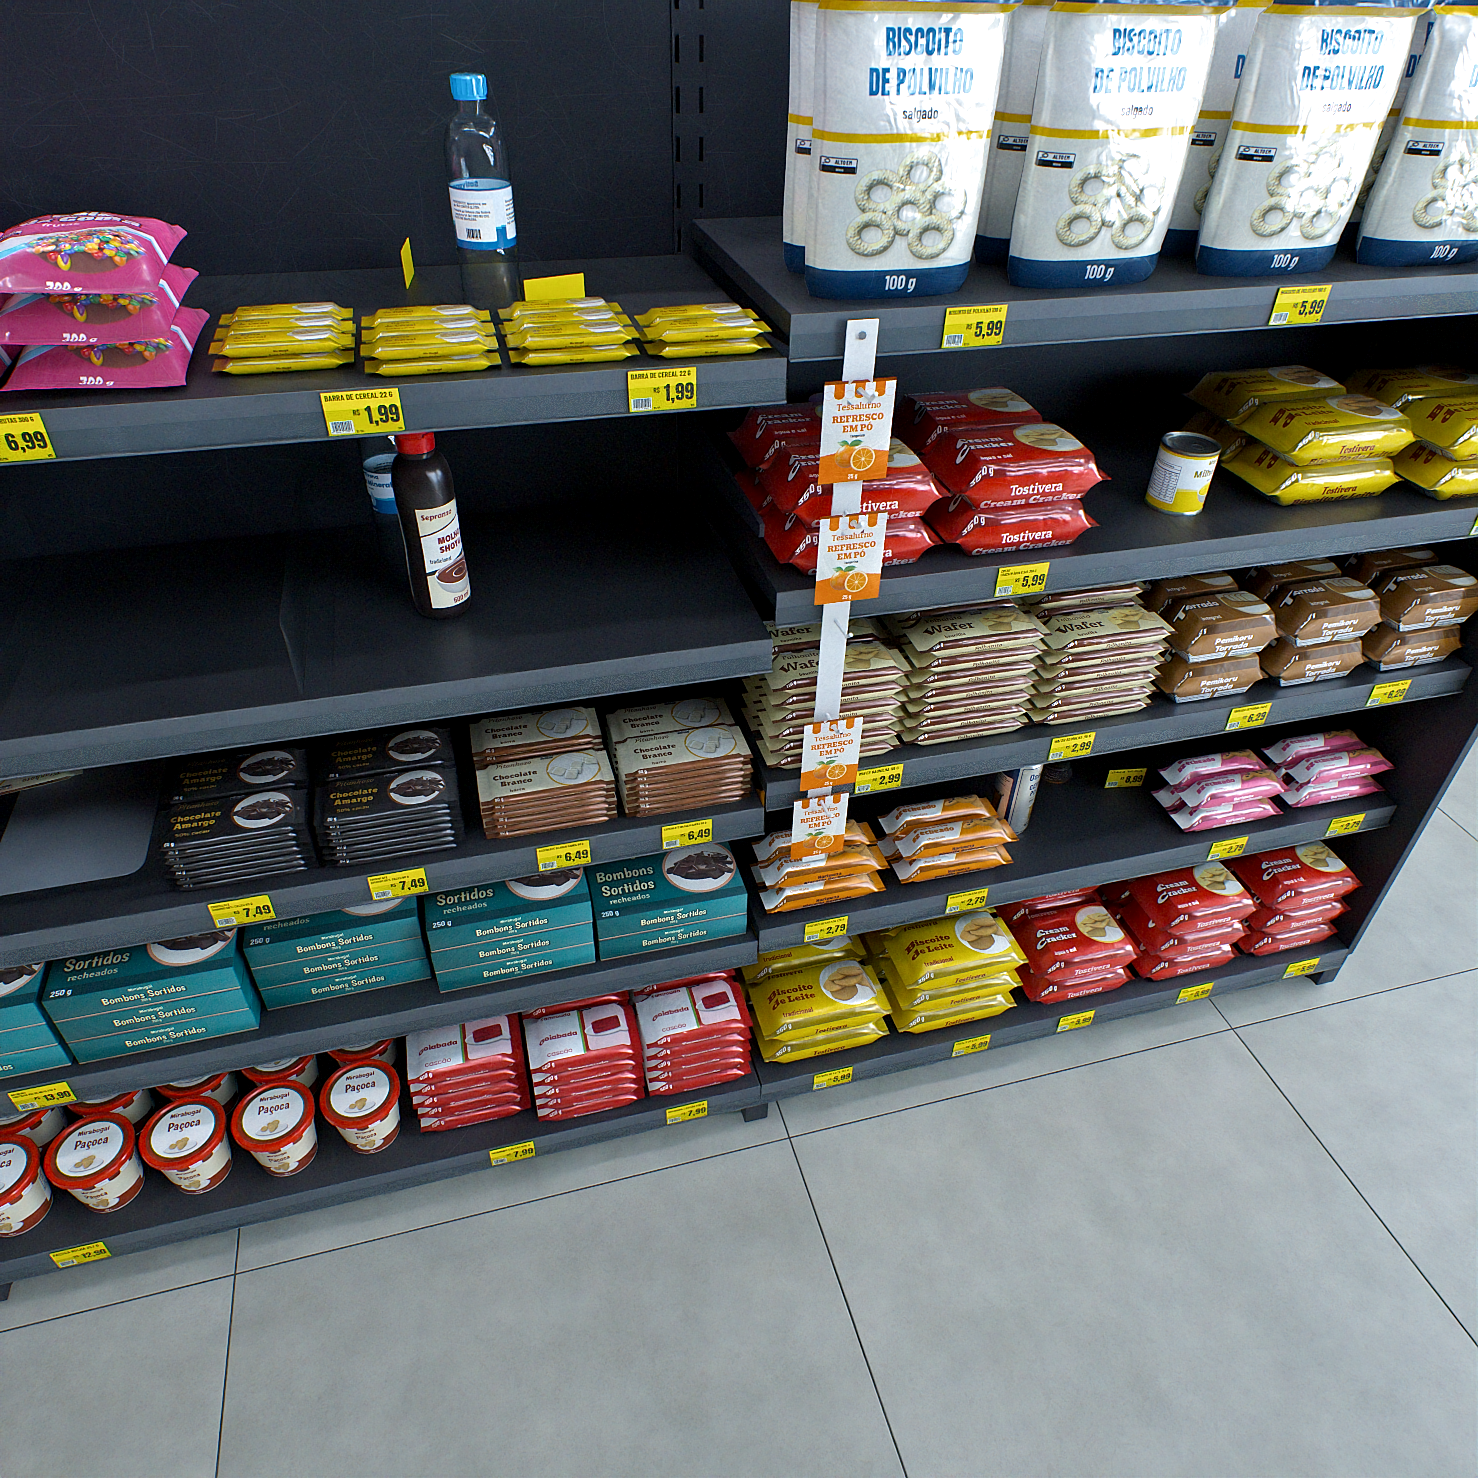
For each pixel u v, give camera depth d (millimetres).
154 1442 1382
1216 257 1121
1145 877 1826
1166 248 1198
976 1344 1502
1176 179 1042
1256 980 1907
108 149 1100
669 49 1183
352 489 1384
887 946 1734
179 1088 1532
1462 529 1415
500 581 1302
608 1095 1607
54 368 887
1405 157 1119
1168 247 1196
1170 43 966
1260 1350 1505
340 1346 1480
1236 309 1117
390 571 1315
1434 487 1386
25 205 1110
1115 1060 1884
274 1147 1464
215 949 1337
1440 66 1068
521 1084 1586
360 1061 1573
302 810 1244
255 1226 1611
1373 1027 1954
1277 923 1842
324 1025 1401
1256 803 1708
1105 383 1597
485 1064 1530
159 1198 1508
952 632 1332
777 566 1225
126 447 903
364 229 1208
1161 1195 1685
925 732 1407
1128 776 1785
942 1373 1471
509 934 1413
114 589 1265
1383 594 1547
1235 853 1728
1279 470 1366
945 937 1711
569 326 982
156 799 1356
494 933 1404
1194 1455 1399
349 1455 1376
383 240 1220
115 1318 1502
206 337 1022
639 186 1259
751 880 1603
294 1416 1410
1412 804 1750
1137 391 1621
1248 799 1681
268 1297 1529
